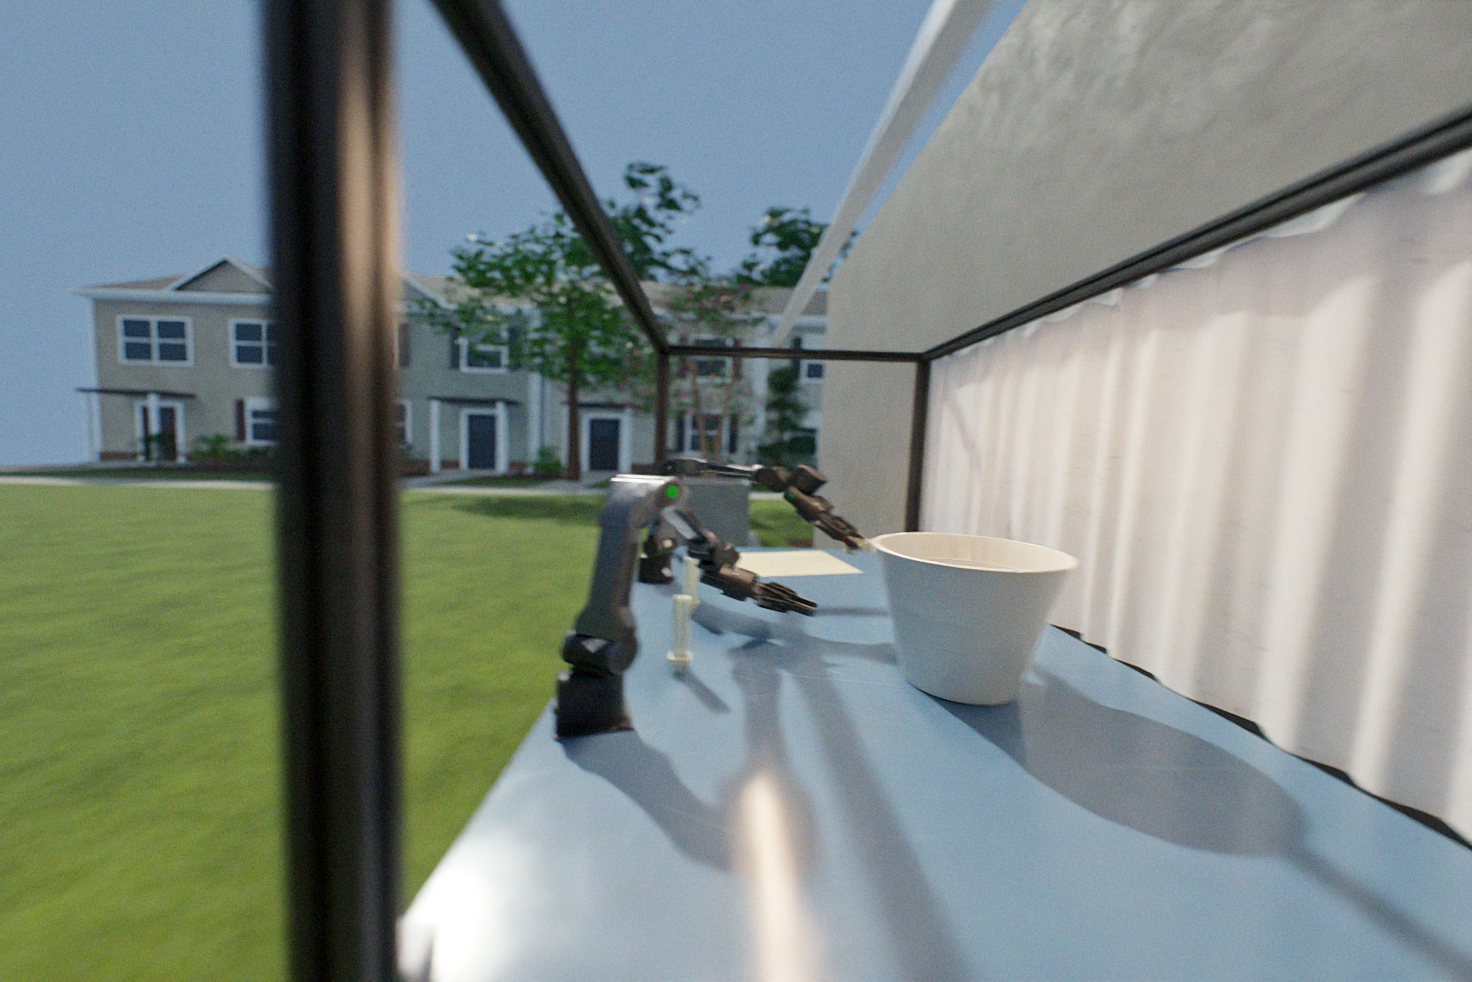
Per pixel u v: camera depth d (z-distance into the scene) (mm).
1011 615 668
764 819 489
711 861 438
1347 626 586
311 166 240
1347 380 585
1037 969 353
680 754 588
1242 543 706
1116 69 1105
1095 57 1169
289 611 248
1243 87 831
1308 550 614
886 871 432
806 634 975
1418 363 539
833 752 599
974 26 396
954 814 502
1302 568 620
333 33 227
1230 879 433
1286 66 768
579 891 405
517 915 384
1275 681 652
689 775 551
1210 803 527
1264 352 686
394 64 262
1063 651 923
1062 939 375
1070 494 1039
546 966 347
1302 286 647
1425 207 537
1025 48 1447
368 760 264
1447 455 507
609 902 396
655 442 1712
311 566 252
